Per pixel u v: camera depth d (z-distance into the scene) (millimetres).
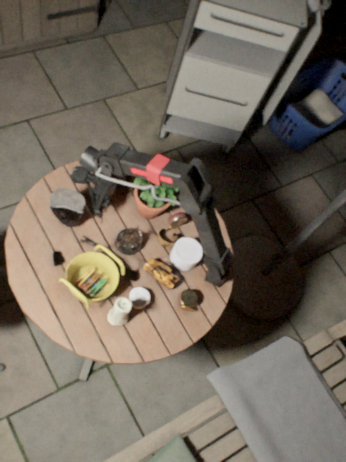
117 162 1198
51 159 2364
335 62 2753
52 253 1387
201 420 1567
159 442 1510
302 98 2928
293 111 2496
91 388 1953
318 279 2413
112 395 1959
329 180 2707
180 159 2538
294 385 1683
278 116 2638
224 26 1884
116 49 2769
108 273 1384
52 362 1962
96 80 2639
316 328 2295
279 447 1579
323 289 2395
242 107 2268
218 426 1571
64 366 1966
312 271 2426
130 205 1511
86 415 1906
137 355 1317
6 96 2462
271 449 1557
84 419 1898
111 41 2787
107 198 1383
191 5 2099
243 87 2156
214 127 2531
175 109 2332
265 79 2100
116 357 1302
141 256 1445
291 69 2143
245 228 2445
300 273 2342
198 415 1572
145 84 2705
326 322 2320
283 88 2202
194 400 2024
